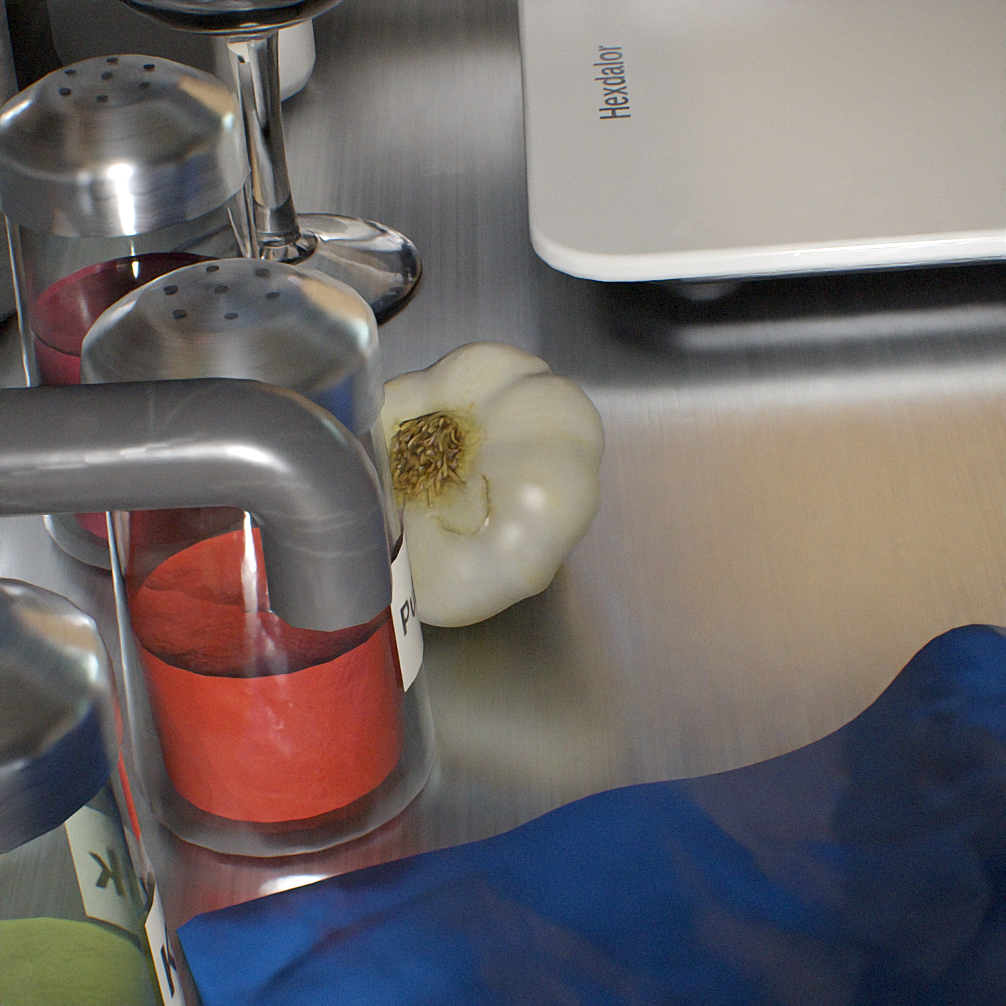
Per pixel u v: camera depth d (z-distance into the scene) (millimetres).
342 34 686
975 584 460
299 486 184
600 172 565
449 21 688
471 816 418
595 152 574
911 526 477
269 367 375
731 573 469
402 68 665
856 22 622
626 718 436
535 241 545
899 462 495
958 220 535
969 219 535
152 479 183
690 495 491
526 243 580
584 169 567
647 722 435
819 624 454
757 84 597
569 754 429
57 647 320
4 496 184
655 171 564
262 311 381
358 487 186
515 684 446
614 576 471
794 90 593
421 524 445
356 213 599
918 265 547
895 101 584
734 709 436
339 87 658
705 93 595
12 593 327
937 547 471
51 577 484
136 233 447
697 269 533
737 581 467
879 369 524
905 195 546
